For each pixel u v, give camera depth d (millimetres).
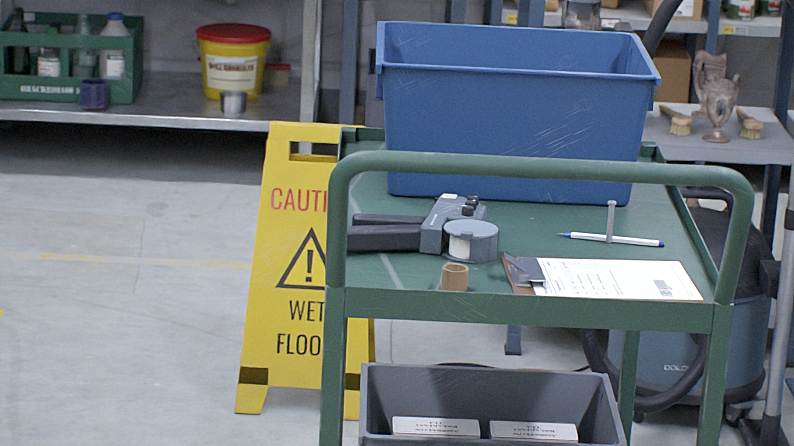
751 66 6129
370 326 4345
